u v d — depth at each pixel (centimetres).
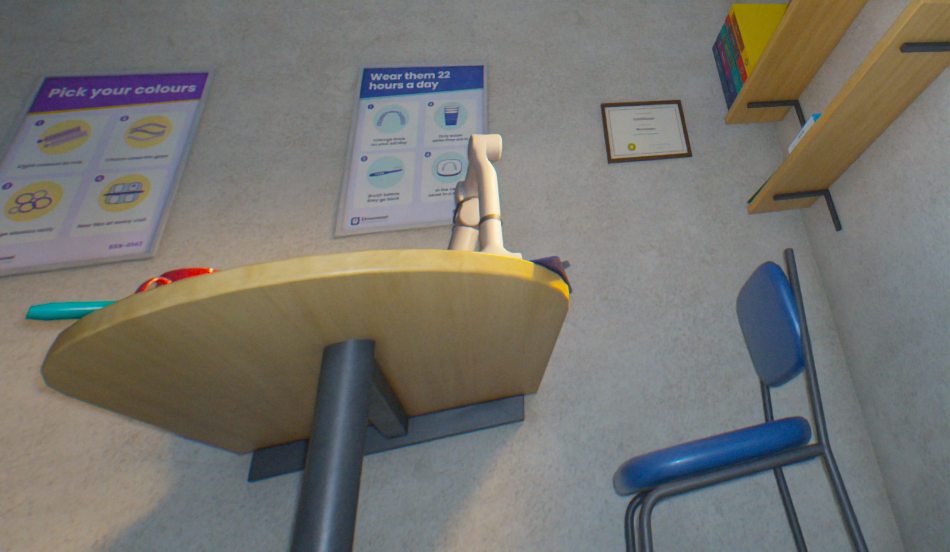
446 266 85.1
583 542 161.3
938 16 141.1
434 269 83.9
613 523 165.2
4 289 164.1
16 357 156.6
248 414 124.2
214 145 198.2
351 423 94.3
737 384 193.9
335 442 92.1
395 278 83.0
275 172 197.8
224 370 98.4
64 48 205.4
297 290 79.0
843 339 208.6
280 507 151.4
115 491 146.6
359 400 96.7
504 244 202.2
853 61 204.3
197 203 186.9
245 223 186.7
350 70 226.1
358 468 92.7
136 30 215.1
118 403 99.4
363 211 196.8
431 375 132.5
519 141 226.0
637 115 245.1
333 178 201.2
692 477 118.6
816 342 208.3
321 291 81.0
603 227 214.2
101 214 178.8
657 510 169.3
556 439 173.2
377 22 241.5
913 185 175.3
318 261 78.2
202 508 148.2
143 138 193.8
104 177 184.7
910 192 176.5
